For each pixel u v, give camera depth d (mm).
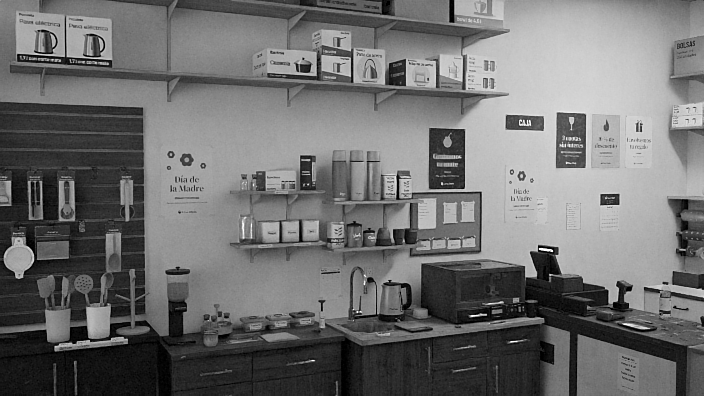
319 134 4355
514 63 5010
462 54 4793
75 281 3505
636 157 5581
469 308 4281
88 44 3463
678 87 5772
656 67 5649
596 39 5350
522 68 5044
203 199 4044
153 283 3937
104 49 3496
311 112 4326
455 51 4782
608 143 5440
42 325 3689
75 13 3704
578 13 5260
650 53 5613
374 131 4526
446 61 4402
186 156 3992
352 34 4430
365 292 4172
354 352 3986
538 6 5088
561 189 5250
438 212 4757
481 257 4944
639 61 5562
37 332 3625
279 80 3907
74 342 3414
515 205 5057
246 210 4163
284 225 4101
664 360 3697
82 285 3510
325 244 4181
